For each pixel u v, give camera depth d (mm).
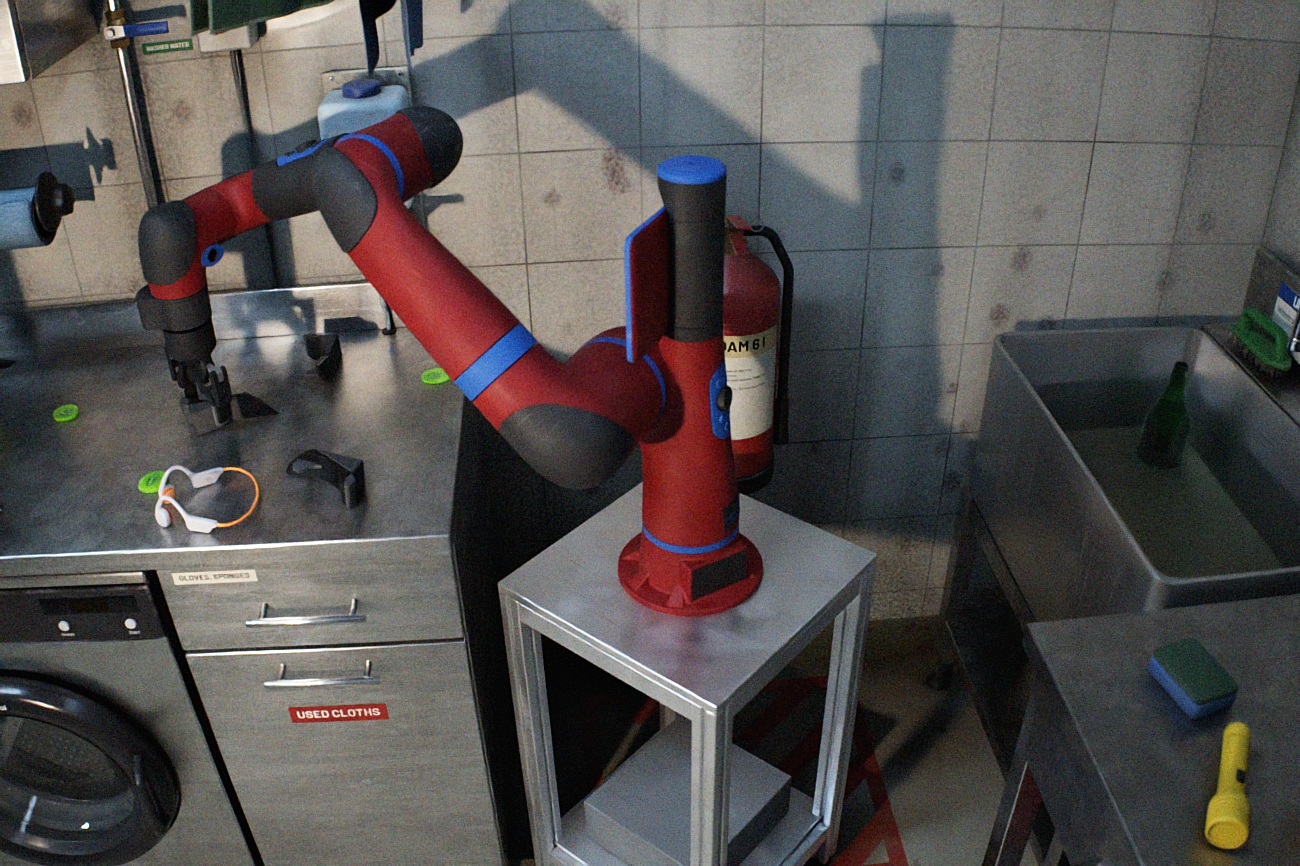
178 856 1841
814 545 1711
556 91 1794
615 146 1856
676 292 1385
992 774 2268
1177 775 1150
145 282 1898
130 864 1846
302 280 1930
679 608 1580
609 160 1868
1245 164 1965
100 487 1579
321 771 1743
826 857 2060
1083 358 2078
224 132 1770
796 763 2308
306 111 1767
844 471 2263
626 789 1943
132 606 1524
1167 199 1993
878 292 2050
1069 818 1256
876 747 2341
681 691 1469
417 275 1287
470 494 1815
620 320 2034
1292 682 1256
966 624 2360
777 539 1724
